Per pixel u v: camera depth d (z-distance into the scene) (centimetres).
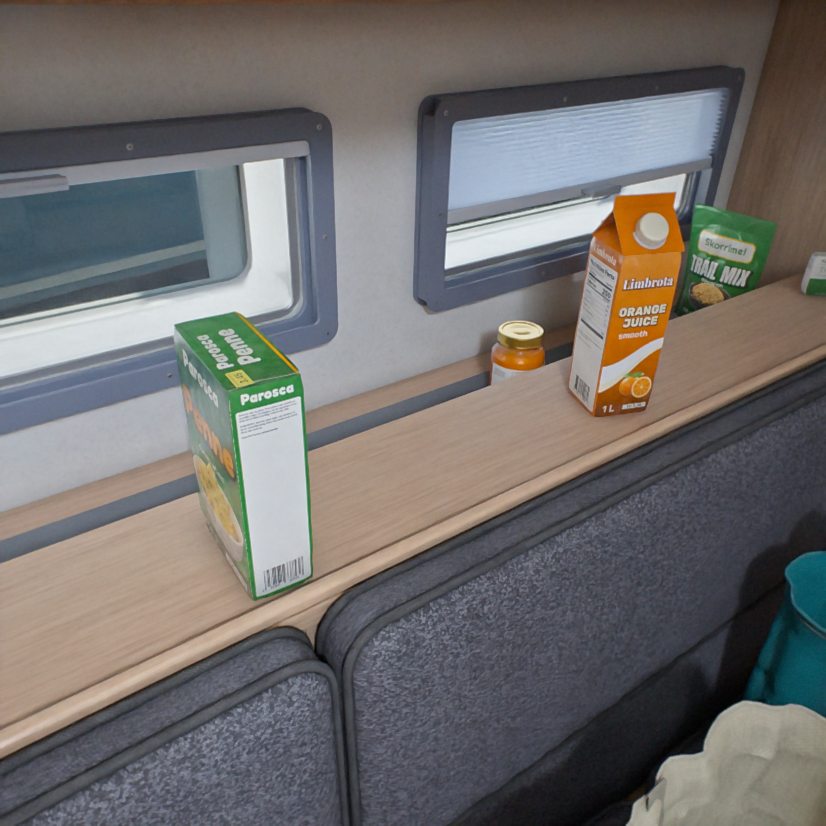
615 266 73.6
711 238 119.8
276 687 50.6
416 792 64.3
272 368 50.3
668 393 87.1
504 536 63.5
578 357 83.3
